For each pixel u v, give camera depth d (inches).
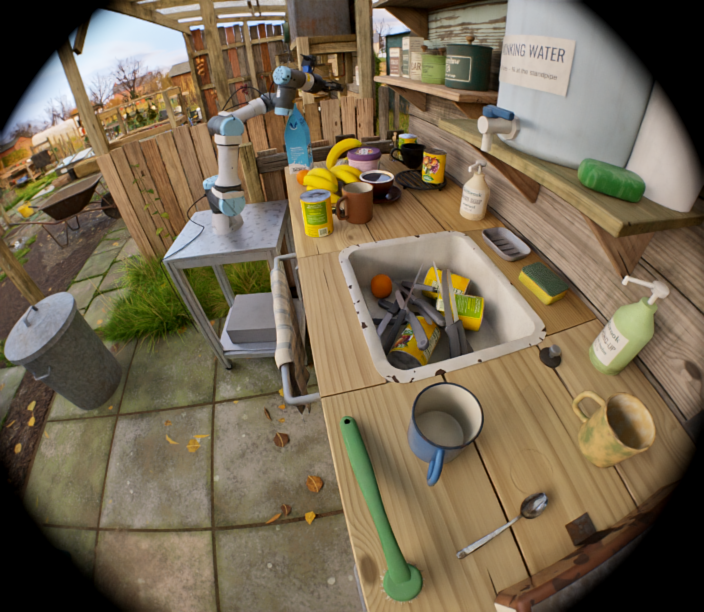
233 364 60.77
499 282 23.50
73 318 45.50
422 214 32.03
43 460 42.46
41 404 52.38
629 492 10.77
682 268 12.17
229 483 43.01
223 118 30.99
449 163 38.86
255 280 74.27
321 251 27.90
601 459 11.61
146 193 72.38
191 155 69.27
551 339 18.83
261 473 44.38
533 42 10.25
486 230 27.73
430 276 27.57
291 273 64.72
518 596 7.12
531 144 13.47
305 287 24.39
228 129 30.71
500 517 11.49
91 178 116.35
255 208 48.18
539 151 13.31
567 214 21.27
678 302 12.74
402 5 28.64
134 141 61.97
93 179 116.89
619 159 11.58
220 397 55.11
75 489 39.33
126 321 69.04
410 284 28.20
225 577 32.13
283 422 50.92
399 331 26.60
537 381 16.65
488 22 21.71
